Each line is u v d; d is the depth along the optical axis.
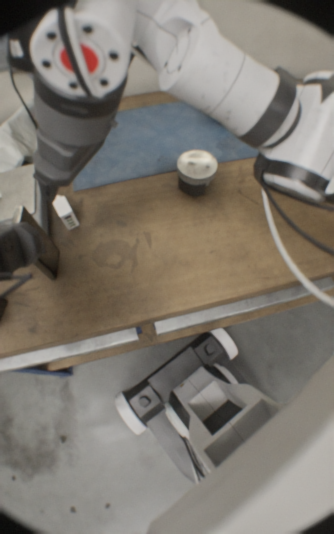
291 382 1.234
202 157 0.554
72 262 0.509
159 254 0.515
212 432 0.490
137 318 0.462
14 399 1.204
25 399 1.205
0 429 1.143
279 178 0.265
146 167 0.607
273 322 1.359
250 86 0.208
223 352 1.104
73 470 1.080
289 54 0.710
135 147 0.636
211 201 0.568
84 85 0.162
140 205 0.565
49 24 0.119
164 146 0.637
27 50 0.173
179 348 1.309
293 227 0.238
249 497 0.057
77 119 0.224
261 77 0.209
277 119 0.226
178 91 0.208
